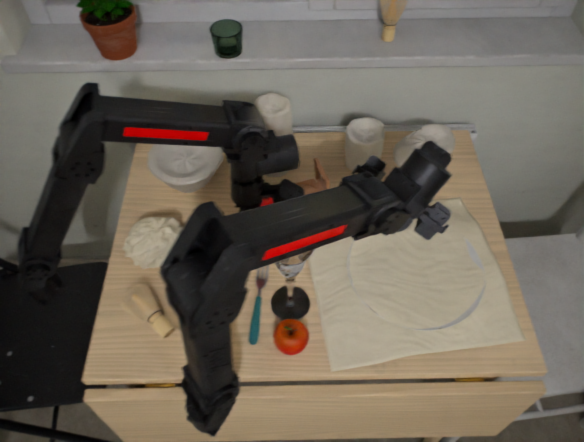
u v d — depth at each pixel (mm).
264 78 1226
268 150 850
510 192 1582
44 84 1229
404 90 1262
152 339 922
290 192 914
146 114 730
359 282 966
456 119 1341
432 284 968
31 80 1219
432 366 890
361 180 656
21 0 1187
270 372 885
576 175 1525
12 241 1742
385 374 883
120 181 1510
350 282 968
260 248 532
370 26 1226
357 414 971
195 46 1180
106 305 964
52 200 783
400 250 1014
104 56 1146
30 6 1198
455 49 1169
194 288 535
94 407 910
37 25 1234
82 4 1054
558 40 1188
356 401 909
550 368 1175
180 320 584
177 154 1119
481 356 901
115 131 721
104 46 1111
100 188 1533
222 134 788
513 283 989
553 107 1314
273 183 1145
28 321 1250
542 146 1426
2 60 1152
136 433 1047
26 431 1179
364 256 1002
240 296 541
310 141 1225
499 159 1464
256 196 919
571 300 1279
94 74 1208
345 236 636
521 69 1219
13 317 1257
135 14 1105
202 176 1063
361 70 1213
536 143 1416
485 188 1134
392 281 971
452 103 1298
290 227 556
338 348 909
